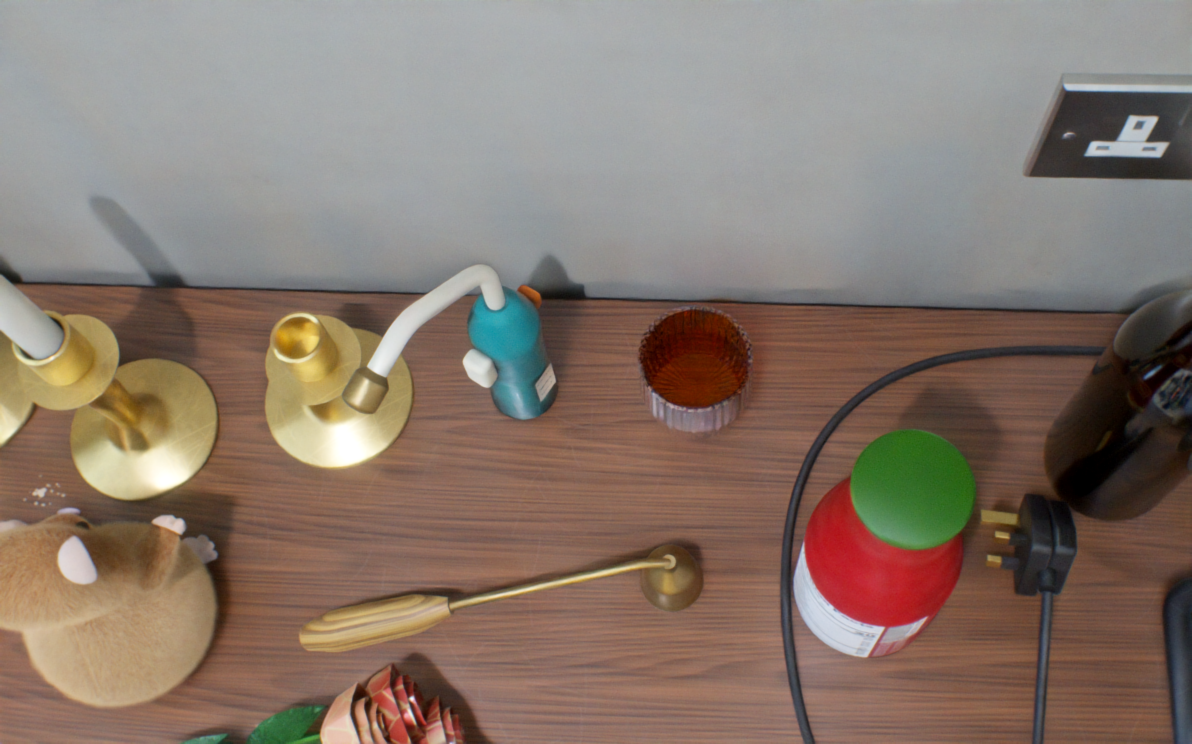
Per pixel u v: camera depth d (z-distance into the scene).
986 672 0.785
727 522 0.827
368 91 0.698
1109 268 0.832
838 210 0.785
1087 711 0.774
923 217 0.787
